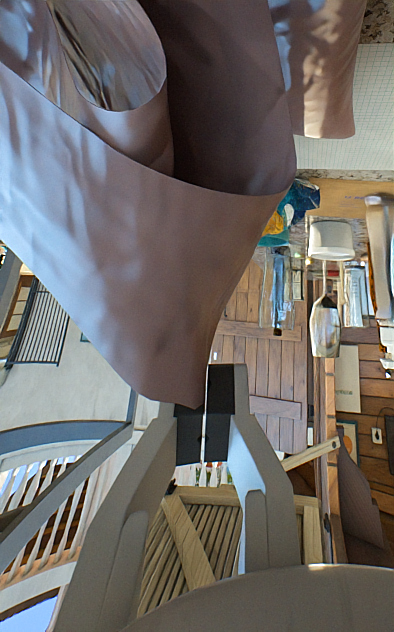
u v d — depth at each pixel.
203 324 0.117
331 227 0.627
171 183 0.098
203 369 0.115
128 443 6.193
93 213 0.099
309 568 0.080
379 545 1.388
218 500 1.318
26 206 0.105
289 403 2.917
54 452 6.373
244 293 3.385
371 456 3.241
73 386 6.639
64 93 0.122
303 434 2.824
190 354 0.111
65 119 0.095
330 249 0.611
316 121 0.205
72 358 6.803
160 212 0.099
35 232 0.106
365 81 0.256
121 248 0.101
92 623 0.080
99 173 0.096
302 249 0.928
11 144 0.101
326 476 1.430
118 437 4.705
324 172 0.424
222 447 0.112
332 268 1.244
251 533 0.087
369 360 3.496
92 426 5.090
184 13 0.119
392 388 3.387
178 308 0.106
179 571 1.092
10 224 0.109
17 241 0.109
